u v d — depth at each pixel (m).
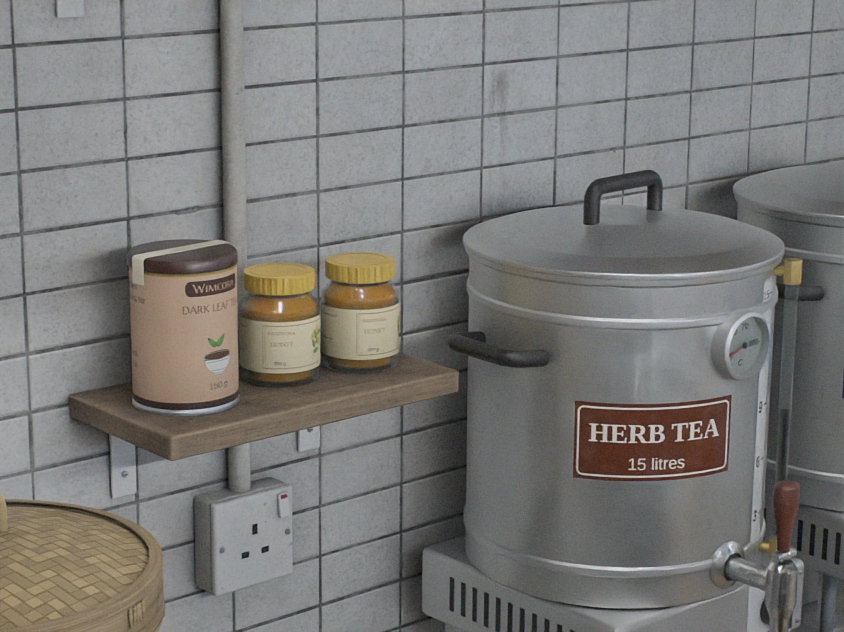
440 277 1.844
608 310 1.625
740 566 1.693
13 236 1.530
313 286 1.616
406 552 1.884
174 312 1.511
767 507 1.999
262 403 1.568
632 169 1.993
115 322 1.609
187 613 1.719
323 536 1.809
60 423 1.593
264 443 1.740
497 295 1.685
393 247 1.797
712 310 1.640
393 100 1.763
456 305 1.865
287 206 1.705
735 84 2.075
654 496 1.665
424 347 1.847
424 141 1.797
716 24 2.036
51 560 1.288
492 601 1.769
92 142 1.561
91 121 1.557
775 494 1.643
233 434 1.517
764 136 2.124
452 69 1.803
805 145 2.175
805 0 2.126
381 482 1.844
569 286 1.631
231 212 1.644
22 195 1.528
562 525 1.684
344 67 1.718
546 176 1.912
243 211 1.649
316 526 1.800
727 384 1.668
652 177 1.754
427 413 1.867
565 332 1.642
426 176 1.807
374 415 1.822
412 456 1.865
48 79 1.524
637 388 1.640
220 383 1.539
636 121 1.983
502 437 1.707
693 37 2.016
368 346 1.645
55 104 1.532
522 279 1.656
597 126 1.946
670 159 2.029
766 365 1.715
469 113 1.828
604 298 1.623
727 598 1.742
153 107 1.593
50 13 1.514
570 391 1.652
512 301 1.669
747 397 1.691
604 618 1.674
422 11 1.765
